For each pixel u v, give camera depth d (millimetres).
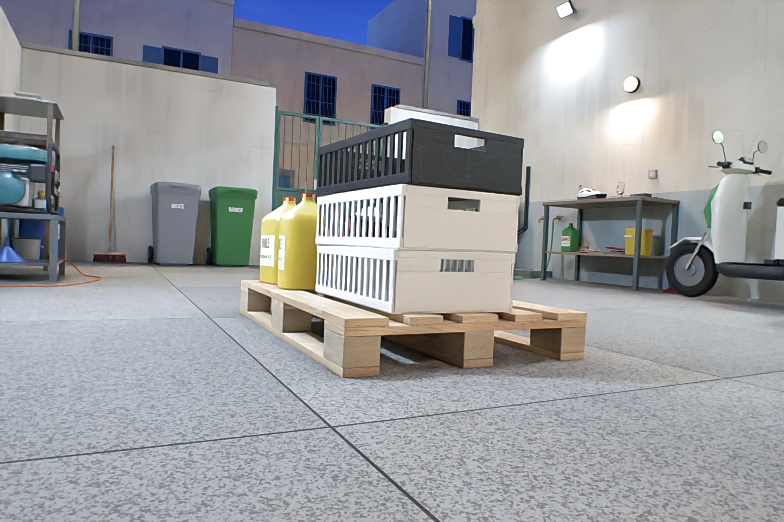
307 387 1221
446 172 1467
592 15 6191
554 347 1656
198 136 6394
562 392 1269
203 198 6453
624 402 1203
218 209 5984
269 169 6786
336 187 1776
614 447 919
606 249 5951
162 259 5785
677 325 2583
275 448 855
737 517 681
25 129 5622
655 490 755
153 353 1495
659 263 5361
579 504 705
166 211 5746
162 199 5712
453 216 1493
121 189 6057
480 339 1497
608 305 3443
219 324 2044
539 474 797
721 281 4797
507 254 1588
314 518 643
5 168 3323
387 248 1482
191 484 715
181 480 726
